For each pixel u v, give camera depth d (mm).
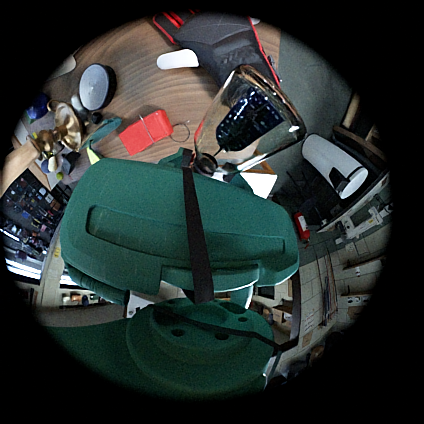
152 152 243
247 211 62
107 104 98
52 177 319
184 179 53
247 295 294
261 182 440
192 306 51
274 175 390
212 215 52
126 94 97
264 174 400
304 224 739
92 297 900
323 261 509
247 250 51
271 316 1025
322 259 531
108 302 1303
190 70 73
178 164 89
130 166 51
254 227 58
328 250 526
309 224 881
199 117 164
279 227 68
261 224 61
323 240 673
